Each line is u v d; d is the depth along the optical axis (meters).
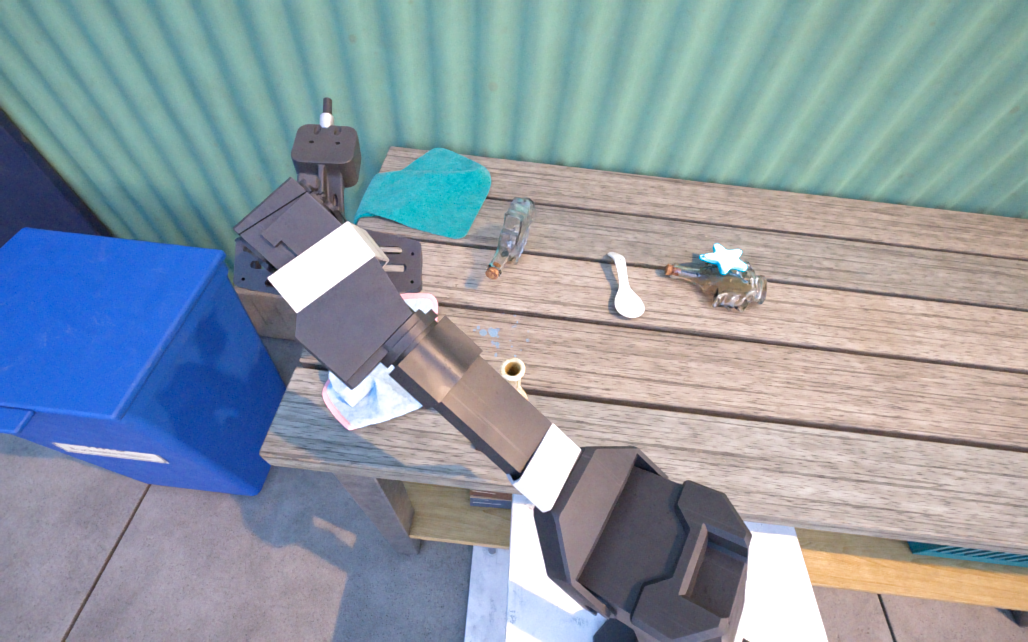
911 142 0.778
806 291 0.706
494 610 1.091
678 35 0.682
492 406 0.279
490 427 0.274
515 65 0.749
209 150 0.941
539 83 0.761
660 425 0.554
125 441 0.833
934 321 0.686
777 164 0.848
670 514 0.288
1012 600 0.967
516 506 0.661
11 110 0.905
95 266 0.842
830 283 0.720
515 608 0.586
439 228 0.732
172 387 0.810
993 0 0.612
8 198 1.060
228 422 1.014
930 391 0.610
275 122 0.881
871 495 0.520
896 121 0.758
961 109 0.740
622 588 0.265
